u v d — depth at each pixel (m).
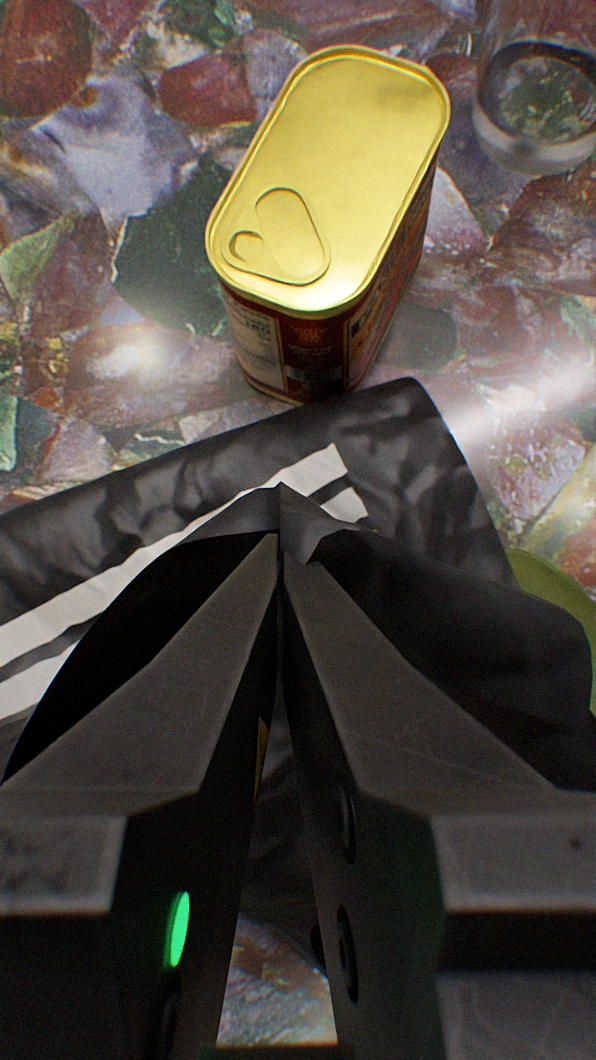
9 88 0.409
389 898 0.064
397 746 0.078
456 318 0.365
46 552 0.323
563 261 0.370
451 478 0.293
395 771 0.075
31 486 0.351
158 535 0.324
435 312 0.366
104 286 0.377
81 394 0.362
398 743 0.078
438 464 0.297
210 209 0.386
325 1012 0.292
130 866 0.053
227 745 0.084
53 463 0.354
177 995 0.065
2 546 0.322
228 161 0.392
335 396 0.343
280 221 0.288
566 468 0.344
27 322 0.373
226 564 0.168
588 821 0.052
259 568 0.113
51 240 0.384
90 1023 0.052
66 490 0.332
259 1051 0.057
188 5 0.419
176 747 0.077
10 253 0.383
